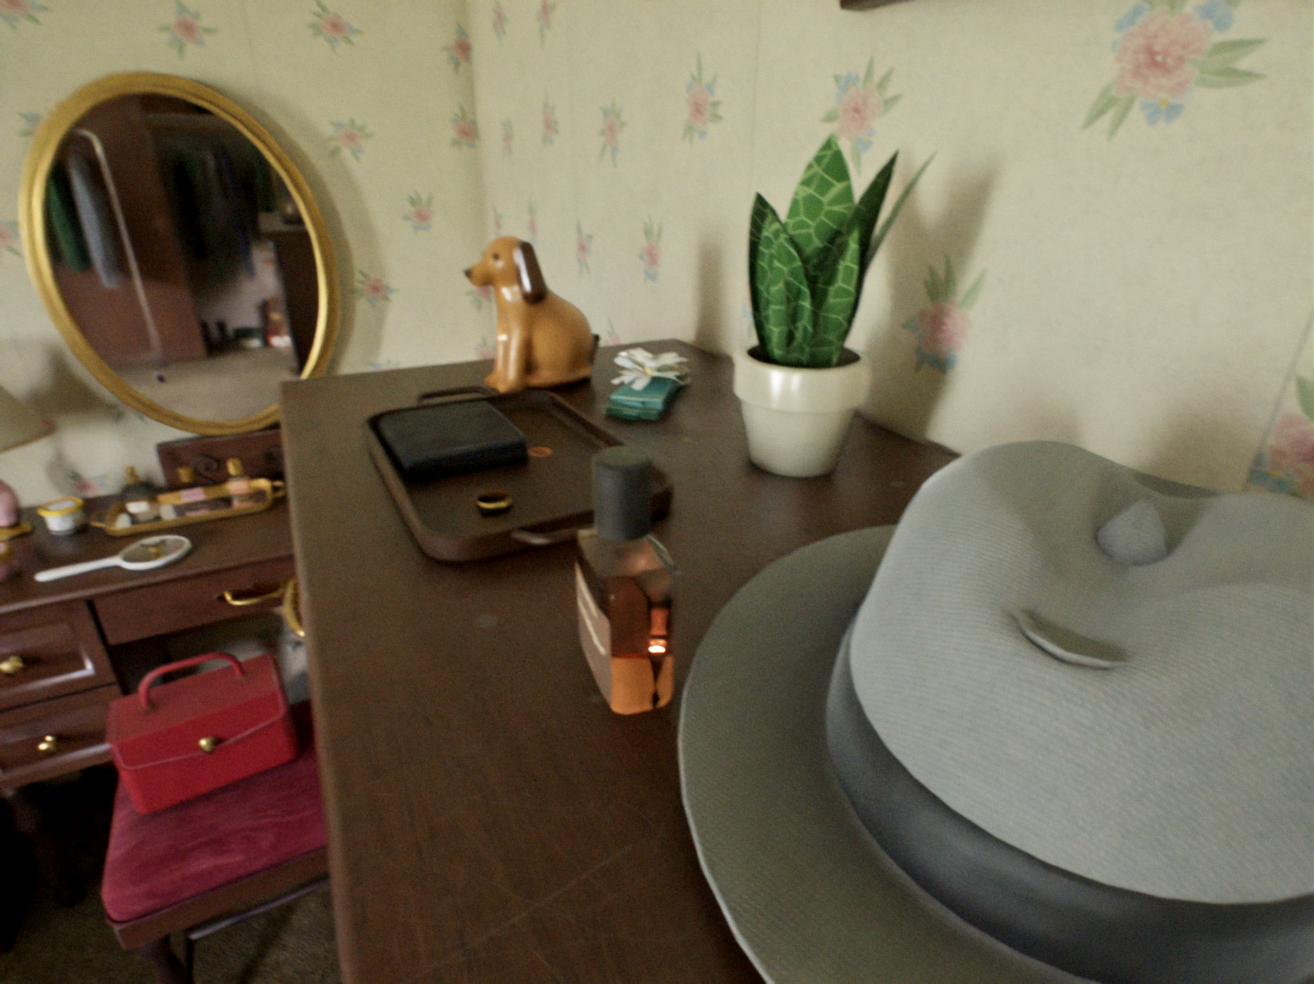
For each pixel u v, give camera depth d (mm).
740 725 277
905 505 493
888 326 637
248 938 1440
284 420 644
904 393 635
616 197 1075
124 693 1365
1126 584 227
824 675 319
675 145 899
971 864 208
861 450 586
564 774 275
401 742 289
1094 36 440
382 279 1695
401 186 1640
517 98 1378
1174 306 429
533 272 666
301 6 1435
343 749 285
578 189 1198
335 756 282
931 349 599
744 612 332
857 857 235
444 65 1588
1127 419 466
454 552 408
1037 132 484
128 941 1082
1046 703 193
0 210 1345
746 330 836
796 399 496
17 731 1294
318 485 514
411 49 1548
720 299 873
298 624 559
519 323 690
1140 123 427
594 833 251
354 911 224
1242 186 388
